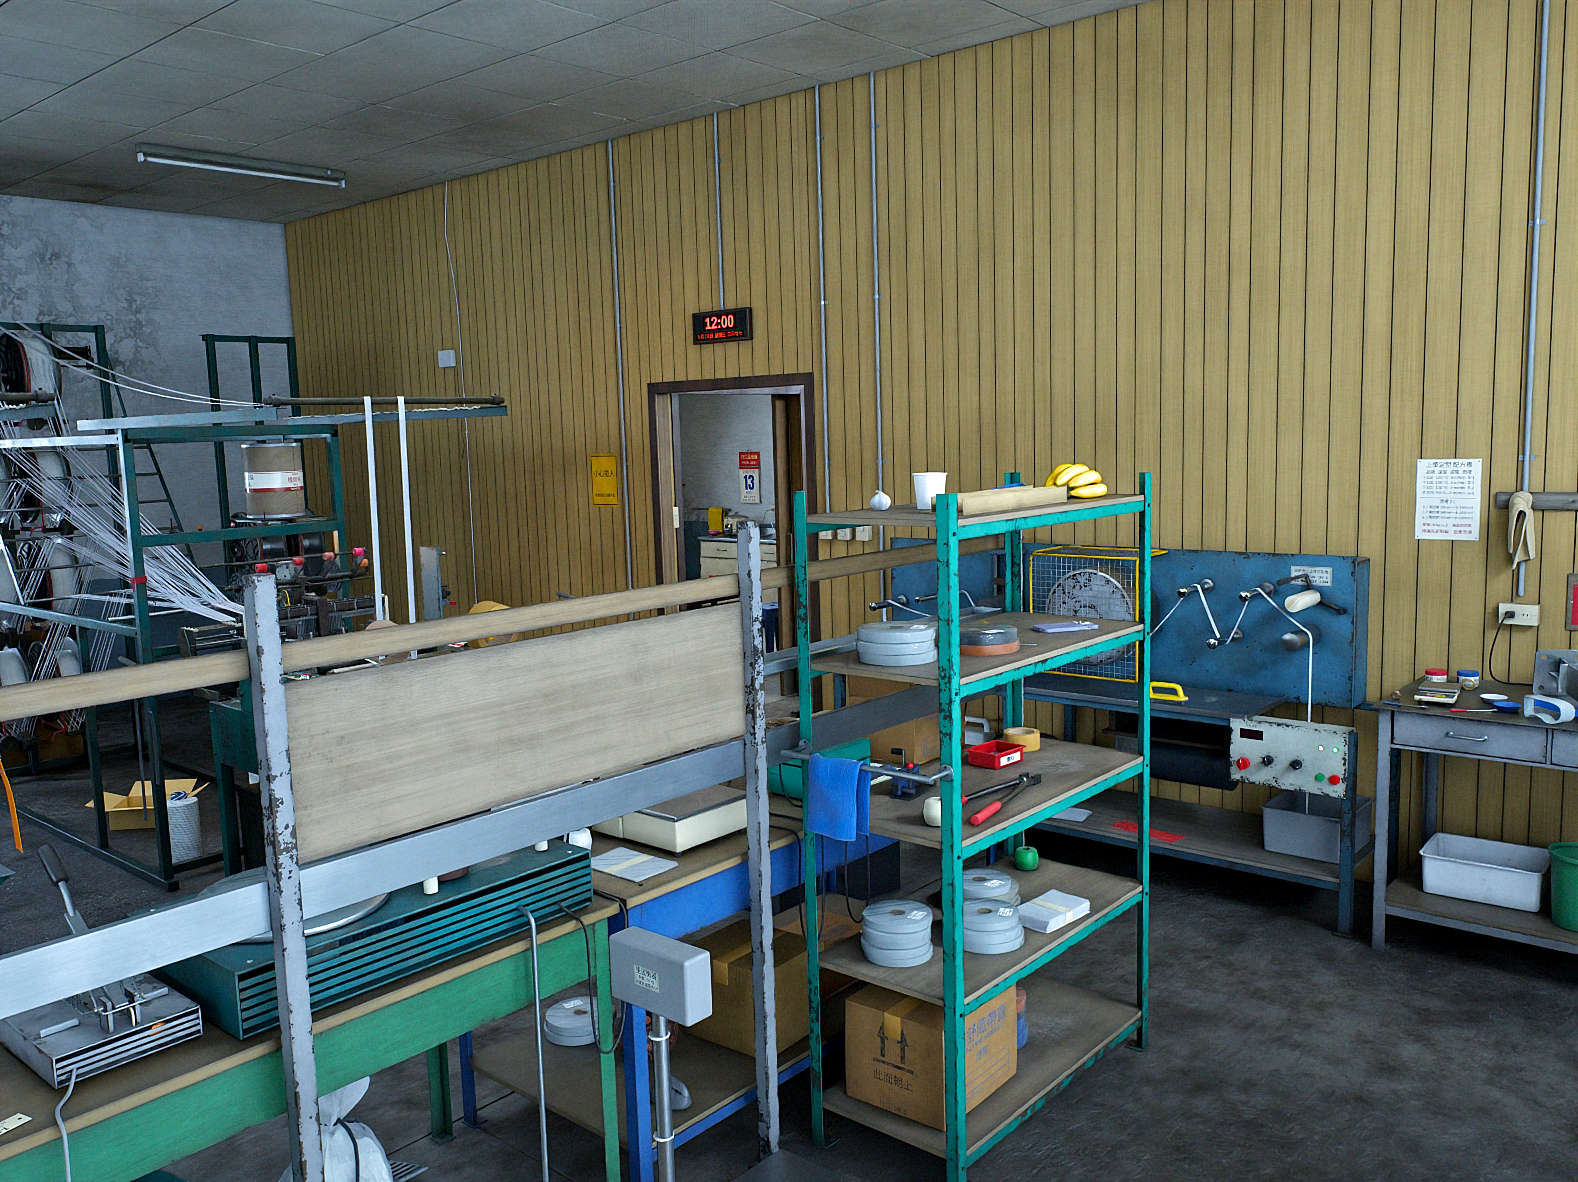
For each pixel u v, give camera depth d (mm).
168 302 9178
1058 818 5244
